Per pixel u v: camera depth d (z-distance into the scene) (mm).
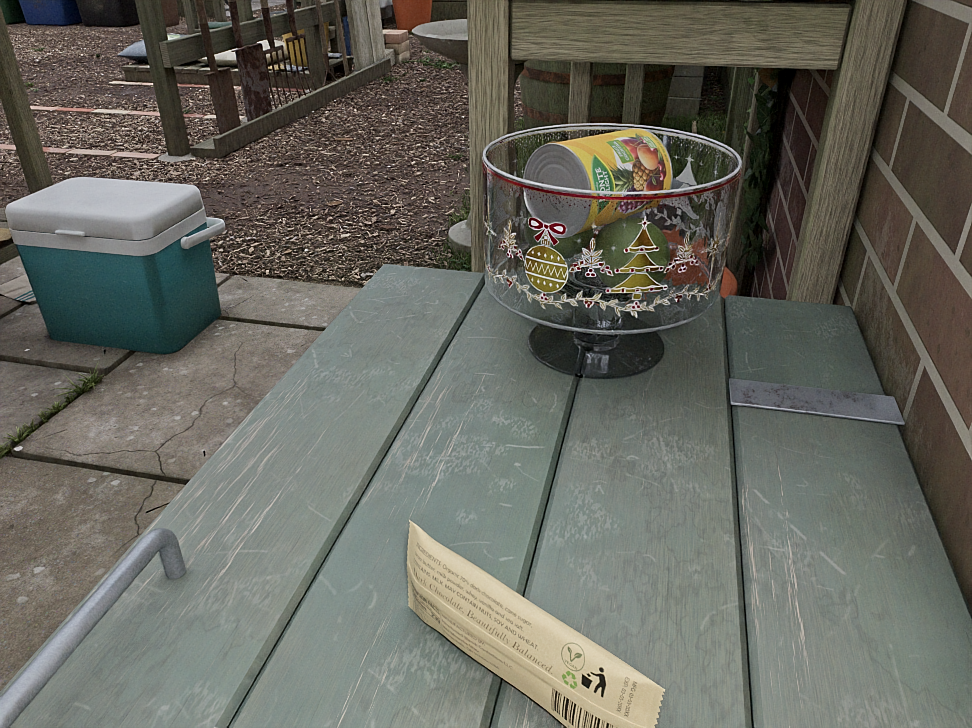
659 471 555
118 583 414
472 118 870
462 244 2310
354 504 532
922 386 578
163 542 447
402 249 2400
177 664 415
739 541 498
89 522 1308
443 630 416
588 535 499
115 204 1712
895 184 706
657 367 683
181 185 1830
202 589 461
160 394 1658
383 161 3240
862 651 419
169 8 7229
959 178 553
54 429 1548
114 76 5053
